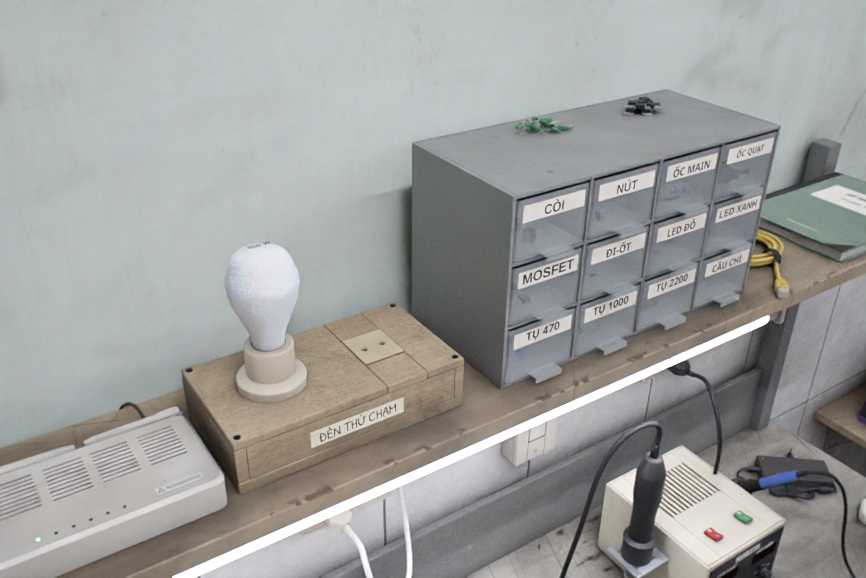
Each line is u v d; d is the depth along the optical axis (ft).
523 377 2.658
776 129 2.872
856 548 4.231
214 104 2.430
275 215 2.699
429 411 2.472
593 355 2.793
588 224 2.523
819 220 3.647
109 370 2.596
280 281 2.117
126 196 2.397
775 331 4.728
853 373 5.823
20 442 2.369
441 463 2.588
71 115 2.222
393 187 2.918
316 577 3.546
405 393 2.383
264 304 2.117
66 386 2.538
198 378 2.354
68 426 2.436
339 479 2.252
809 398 5.586
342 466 2.298
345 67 2.618
